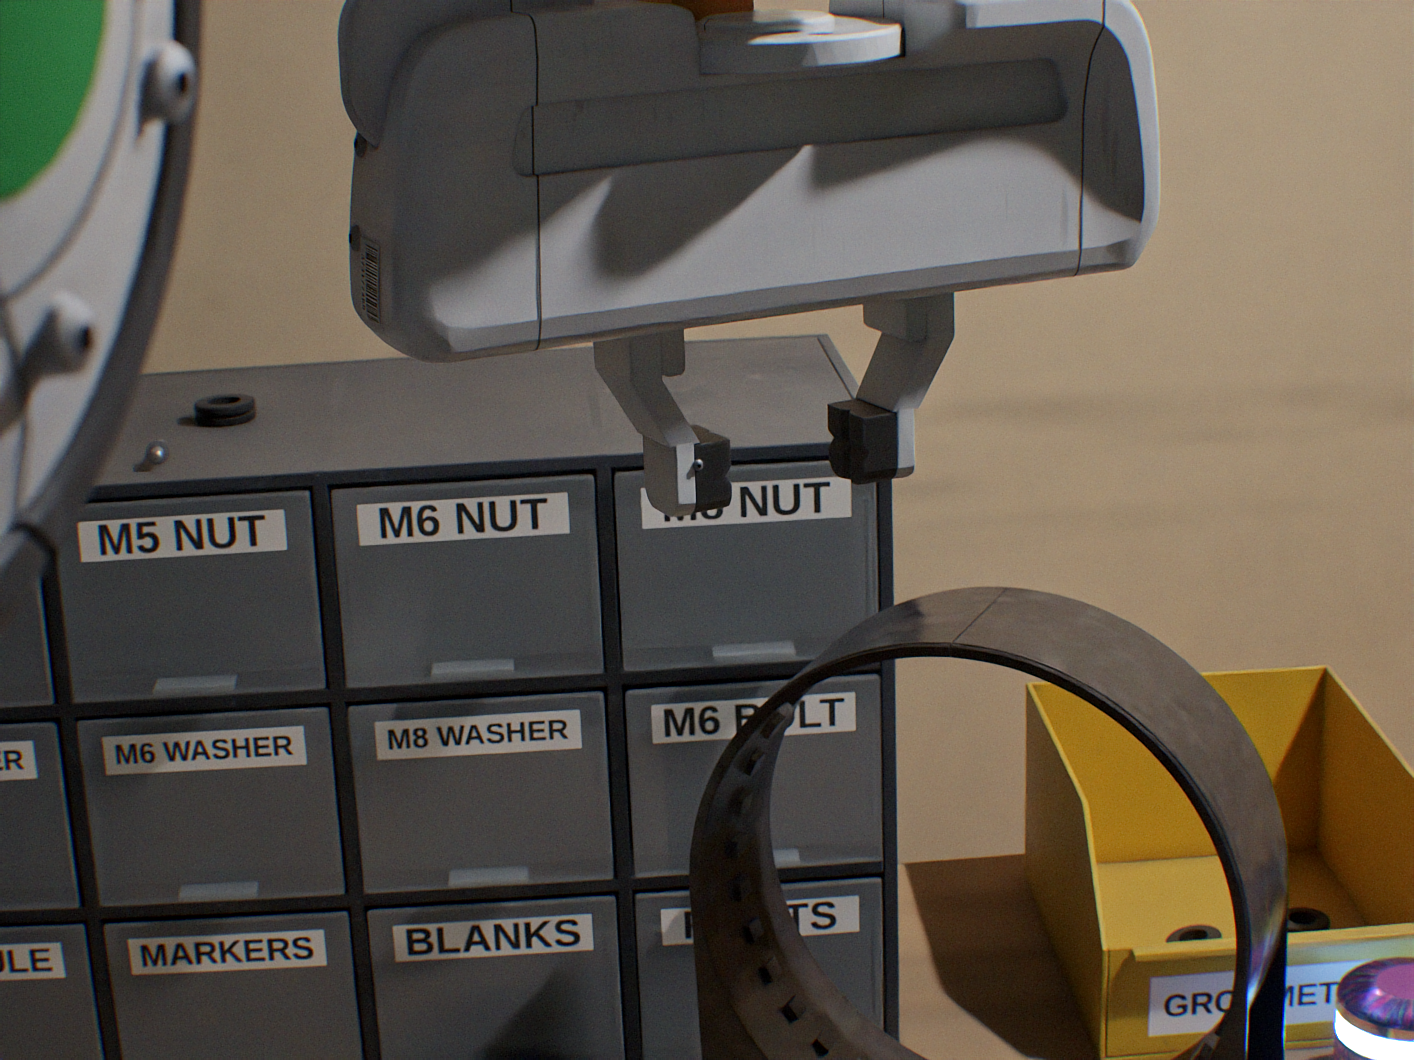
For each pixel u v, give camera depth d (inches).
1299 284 48.73
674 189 22.55
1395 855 43.96
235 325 47.33
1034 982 44.86
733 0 24.31
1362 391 49.45
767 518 39.23
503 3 21.98
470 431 40.62
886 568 39.80
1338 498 50.04
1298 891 47.52
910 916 47.73
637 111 22.32
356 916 40.76
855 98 23.24
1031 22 23.31
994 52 23.59
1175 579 50.24
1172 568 50.17
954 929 47.11
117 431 5.84
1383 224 48.52
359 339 47.60
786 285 23.26
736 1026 37.51
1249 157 47.94
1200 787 33.65
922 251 23.82
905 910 48.00
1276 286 48.71
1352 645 50.96
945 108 23.69
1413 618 50.91
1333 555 50.37
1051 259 24.49
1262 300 48.76
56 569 38.76
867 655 34.94
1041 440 49.21
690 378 43.54
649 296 22.68
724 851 37.83
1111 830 49.02
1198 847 49.21
